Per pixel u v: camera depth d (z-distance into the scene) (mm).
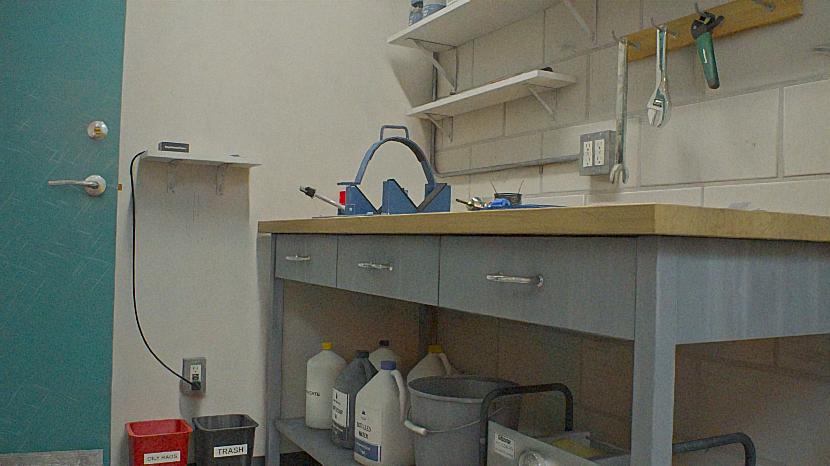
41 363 1991
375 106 2684
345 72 2625
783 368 1474
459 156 2636
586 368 2003
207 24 2384
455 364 2607
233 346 2424
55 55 2010
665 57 1689
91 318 2040
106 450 2050
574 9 1981
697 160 1690
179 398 2336
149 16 2293
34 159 1990
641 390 960
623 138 1799
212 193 2392
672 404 957
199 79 2371
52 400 2000
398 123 2730
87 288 2037
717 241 1009
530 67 2277
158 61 2307
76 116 2030
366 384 1982
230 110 2421
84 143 2037
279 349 2409
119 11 2072
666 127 1777
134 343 2270
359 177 2062
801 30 1459
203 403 2374
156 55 2304
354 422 2072
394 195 1957
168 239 2323
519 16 2290
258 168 2468
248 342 2449
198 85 2370
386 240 1670
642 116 1849
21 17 1978
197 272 2367
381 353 2419
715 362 1625
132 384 2266
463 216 1297
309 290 2556
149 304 2293
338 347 2609
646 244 963
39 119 1995
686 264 977
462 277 1376
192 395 2357
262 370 2472
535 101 2248
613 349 1914
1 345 1955
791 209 1471
